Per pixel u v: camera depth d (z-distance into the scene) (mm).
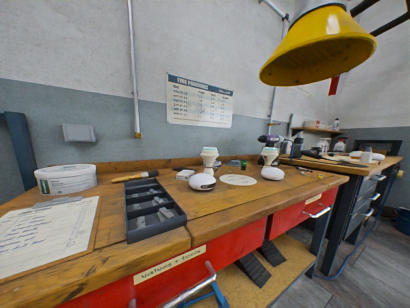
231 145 948
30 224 239
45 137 488
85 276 157
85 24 480
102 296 187
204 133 818
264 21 870
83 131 496
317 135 1532
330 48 422
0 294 136
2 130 437
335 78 490
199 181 398
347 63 443
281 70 551
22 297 134
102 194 372
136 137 601
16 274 154
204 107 775
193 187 406
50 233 218
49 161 506
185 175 515
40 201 329
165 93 661
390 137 1387
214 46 736
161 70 631
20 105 445
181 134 746
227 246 306
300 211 477
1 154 446
